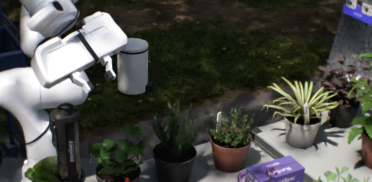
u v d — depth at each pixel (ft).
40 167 4.885
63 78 4.050
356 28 9.354
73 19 4.120
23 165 5.965
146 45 11.476
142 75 11.585
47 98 5.378
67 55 4.017
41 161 4.909
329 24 15.260
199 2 16.231
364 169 5.724
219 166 5.630
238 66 12.960
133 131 5.110
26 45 5.529
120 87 11.715
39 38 5.495
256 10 15.879
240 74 12.639
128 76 11.517
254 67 12.946
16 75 5.349
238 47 13.804
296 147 6.017
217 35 14.351
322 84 9.312
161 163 5.274
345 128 6.375
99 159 4.856
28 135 5.568
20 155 9.808
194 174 5.599
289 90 12.109
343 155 5.929
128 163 4.943
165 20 15.048
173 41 13.965
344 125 6.345
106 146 5.096
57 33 4.164
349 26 9.228
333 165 5.776
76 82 4.038
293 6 16.268
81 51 4.068
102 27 4.211
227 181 5.520
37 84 5.342
